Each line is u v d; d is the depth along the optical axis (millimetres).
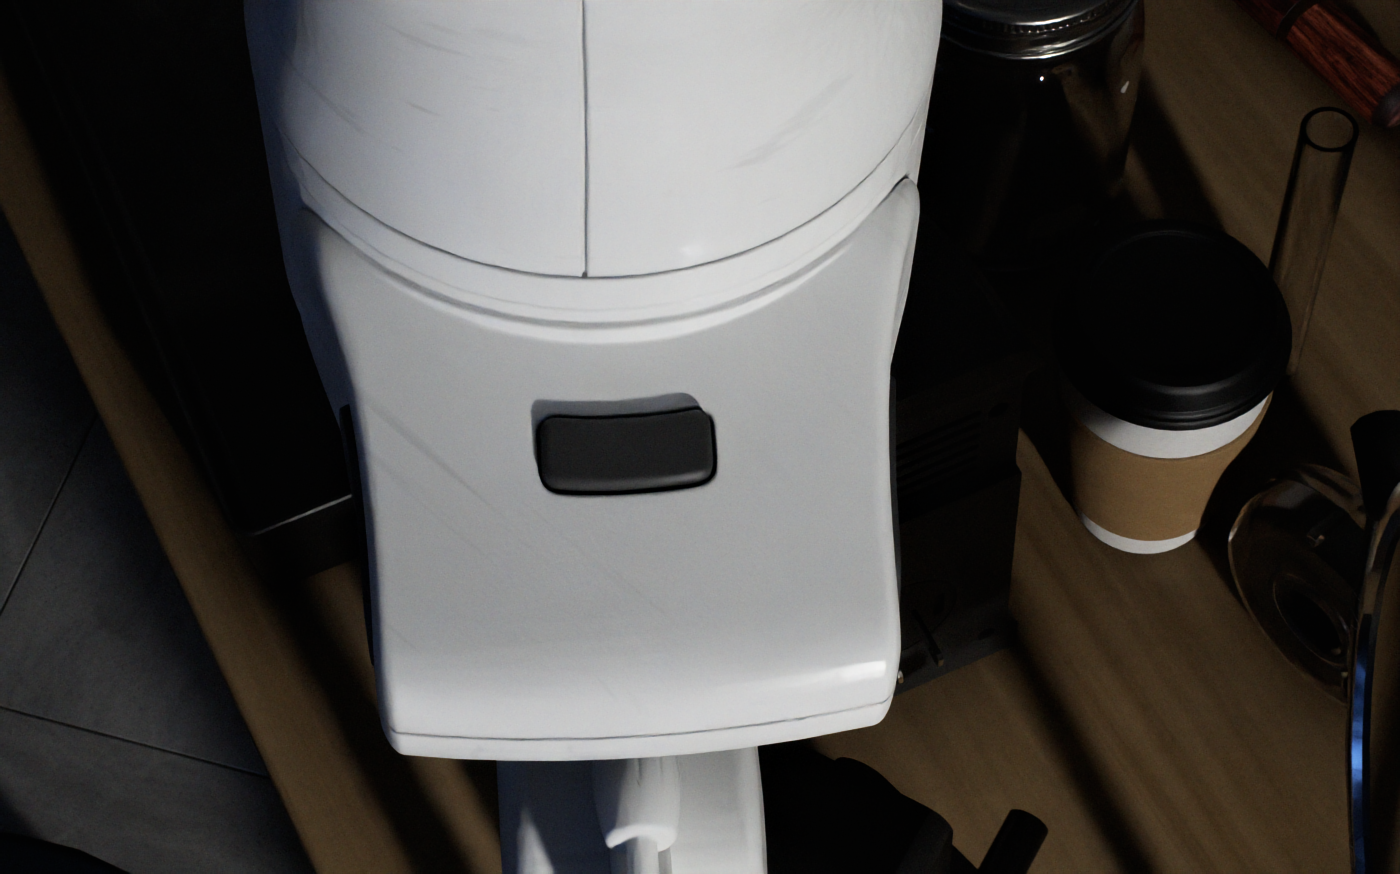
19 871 1135
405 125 319
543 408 335
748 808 373
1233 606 842
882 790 699
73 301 926
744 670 328
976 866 804
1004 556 788
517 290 332
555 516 332
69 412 1803
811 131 324
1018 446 876
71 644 1714
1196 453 785
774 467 335
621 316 335
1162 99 944
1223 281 778
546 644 327
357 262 340
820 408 337
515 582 329
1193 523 831
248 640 856
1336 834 803
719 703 329
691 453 333
